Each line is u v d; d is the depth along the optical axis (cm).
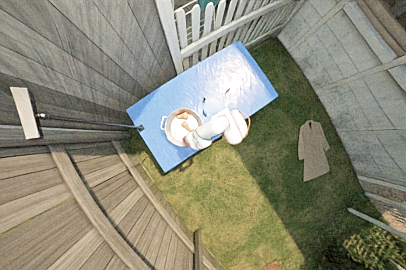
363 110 120.9
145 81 91.5
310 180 164.8
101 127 107.7
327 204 163.8
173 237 116.9
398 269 158.2
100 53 49.4
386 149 119.6
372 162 138.2
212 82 92.7
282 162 165.0
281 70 170.6
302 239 160.6
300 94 169.8
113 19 40.5
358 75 109.5
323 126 168.8
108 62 56.4
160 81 105.1
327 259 159.7
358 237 162.5
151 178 162.3
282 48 172.3
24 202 40.4
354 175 166.9
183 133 90.4
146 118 90.5
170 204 158.6
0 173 39.9
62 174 60.3
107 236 60.1
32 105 22.6
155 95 91.4
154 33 58.6
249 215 160.9
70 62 42.9
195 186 161.2
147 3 42.8
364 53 97.7
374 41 89.2
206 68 93.1
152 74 89.3
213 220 159.6
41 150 56.5
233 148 164.3
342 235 162.0
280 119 167.5
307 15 119.5
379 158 129.4
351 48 103.3
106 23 40.1
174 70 103.1
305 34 134.7
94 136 95.5
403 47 84.5
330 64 129.5
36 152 53.5
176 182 160.9
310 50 141.9
